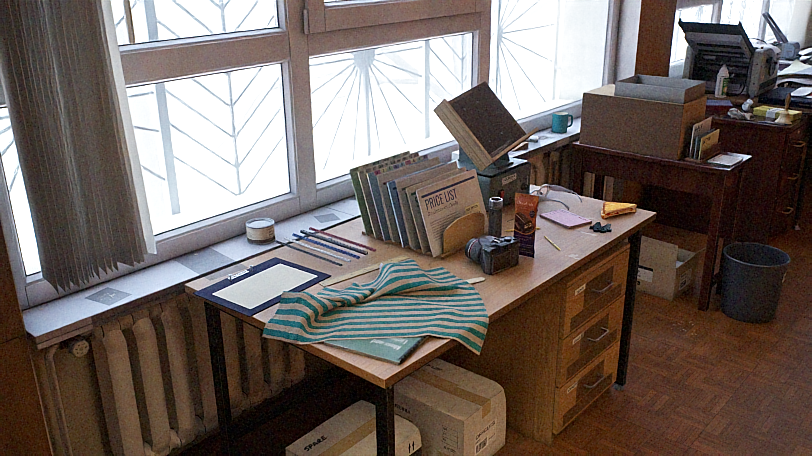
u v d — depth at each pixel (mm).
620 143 3550
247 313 1980
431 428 2444
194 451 2597
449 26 3093
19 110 1665
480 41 3275
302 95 2583
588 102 3599
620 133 3536
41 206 1788
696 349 3195
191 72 2239
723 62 4607
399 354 1766
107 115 1823
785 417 2738
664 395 2879
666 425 2702
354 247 2403
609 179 4339
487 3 3250
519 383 2603
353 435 2315
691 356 3143
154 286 2149
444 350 1836
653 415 2760
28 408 1967
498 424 2535
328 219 2647
